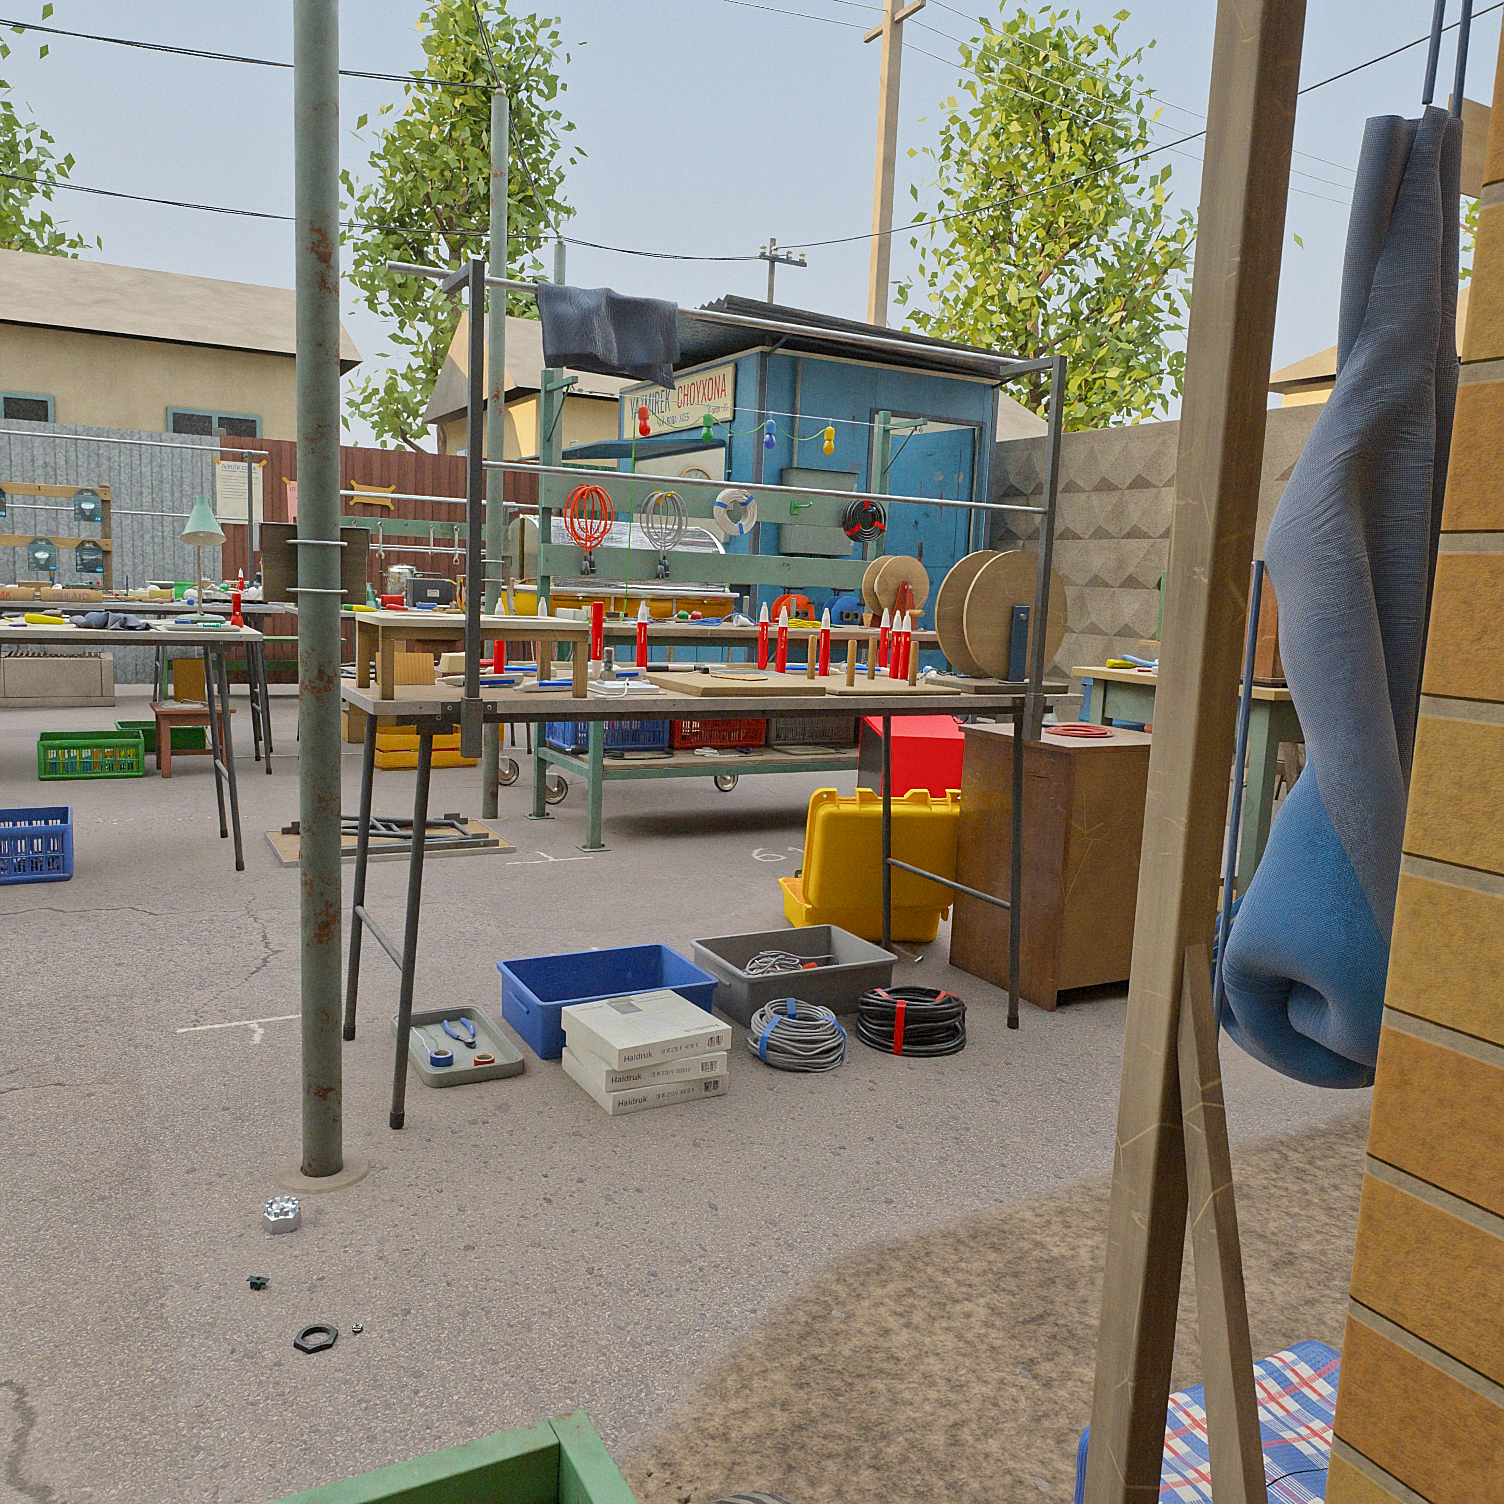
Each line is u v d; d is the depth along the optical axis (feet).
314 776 6.007
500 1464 2.508
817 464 24.767
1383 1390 2.034
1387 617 3.340
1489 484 1.839
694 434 26.492
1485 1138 1.872
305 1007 6.190
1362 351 3.266
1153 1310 2.925
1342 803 3.205
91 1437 4.401
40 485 17.312
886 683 8.212
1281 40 2.539
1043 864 9.310
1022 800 8.621
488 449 14.859
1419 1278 1.973
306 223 5.651
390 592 27.153
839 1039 8.107
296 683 29.161
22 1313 5.097
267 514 28.277
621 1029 7.425
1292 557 3.339
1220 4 2.599
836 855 10.251
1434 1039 1.939
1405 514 3.290
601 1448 2.551
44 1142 6.573
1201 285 2.664
